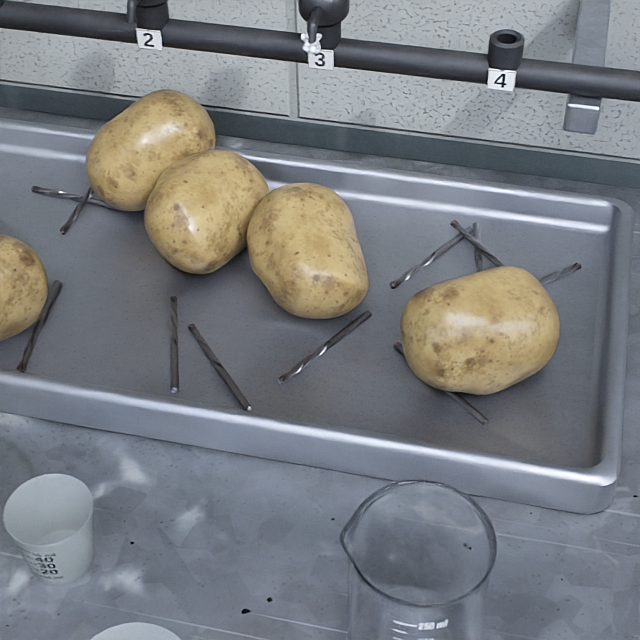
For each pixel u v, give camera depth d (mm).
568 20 802
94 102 948
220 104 920
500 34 679
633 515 668
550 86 681
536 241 821
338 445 671
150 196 773
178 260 769
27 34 915
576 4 792
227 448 697
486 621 620
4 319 722
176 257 768
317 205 747
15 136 895
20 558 652
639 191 878
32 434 716
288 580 640
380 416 707
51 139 889
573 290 785
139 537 661
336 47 699
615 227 803
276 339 755
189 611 627
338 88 884
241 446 692
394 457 667
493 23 817
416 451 661
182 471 694
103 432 716
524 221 835
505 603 628
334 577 641
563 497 657
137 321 768
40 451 706
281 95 901
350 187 855
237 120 928
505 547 653
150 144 795
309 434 671
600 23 747
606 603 627
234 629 619
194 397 720
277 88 897
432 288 686
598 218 824
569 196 820
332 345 747
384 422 704
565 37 811
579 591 633
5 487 687
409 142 905
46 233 833
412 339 685
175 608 628
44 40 916
